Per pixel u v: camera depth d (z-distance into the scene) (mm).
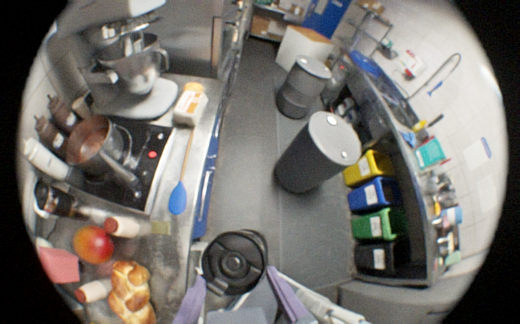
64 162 309
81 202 258
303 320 67
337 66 2021
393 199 1298
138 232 328
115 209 332
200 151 503
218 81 706
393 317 442
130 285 221
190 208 407
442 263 499
